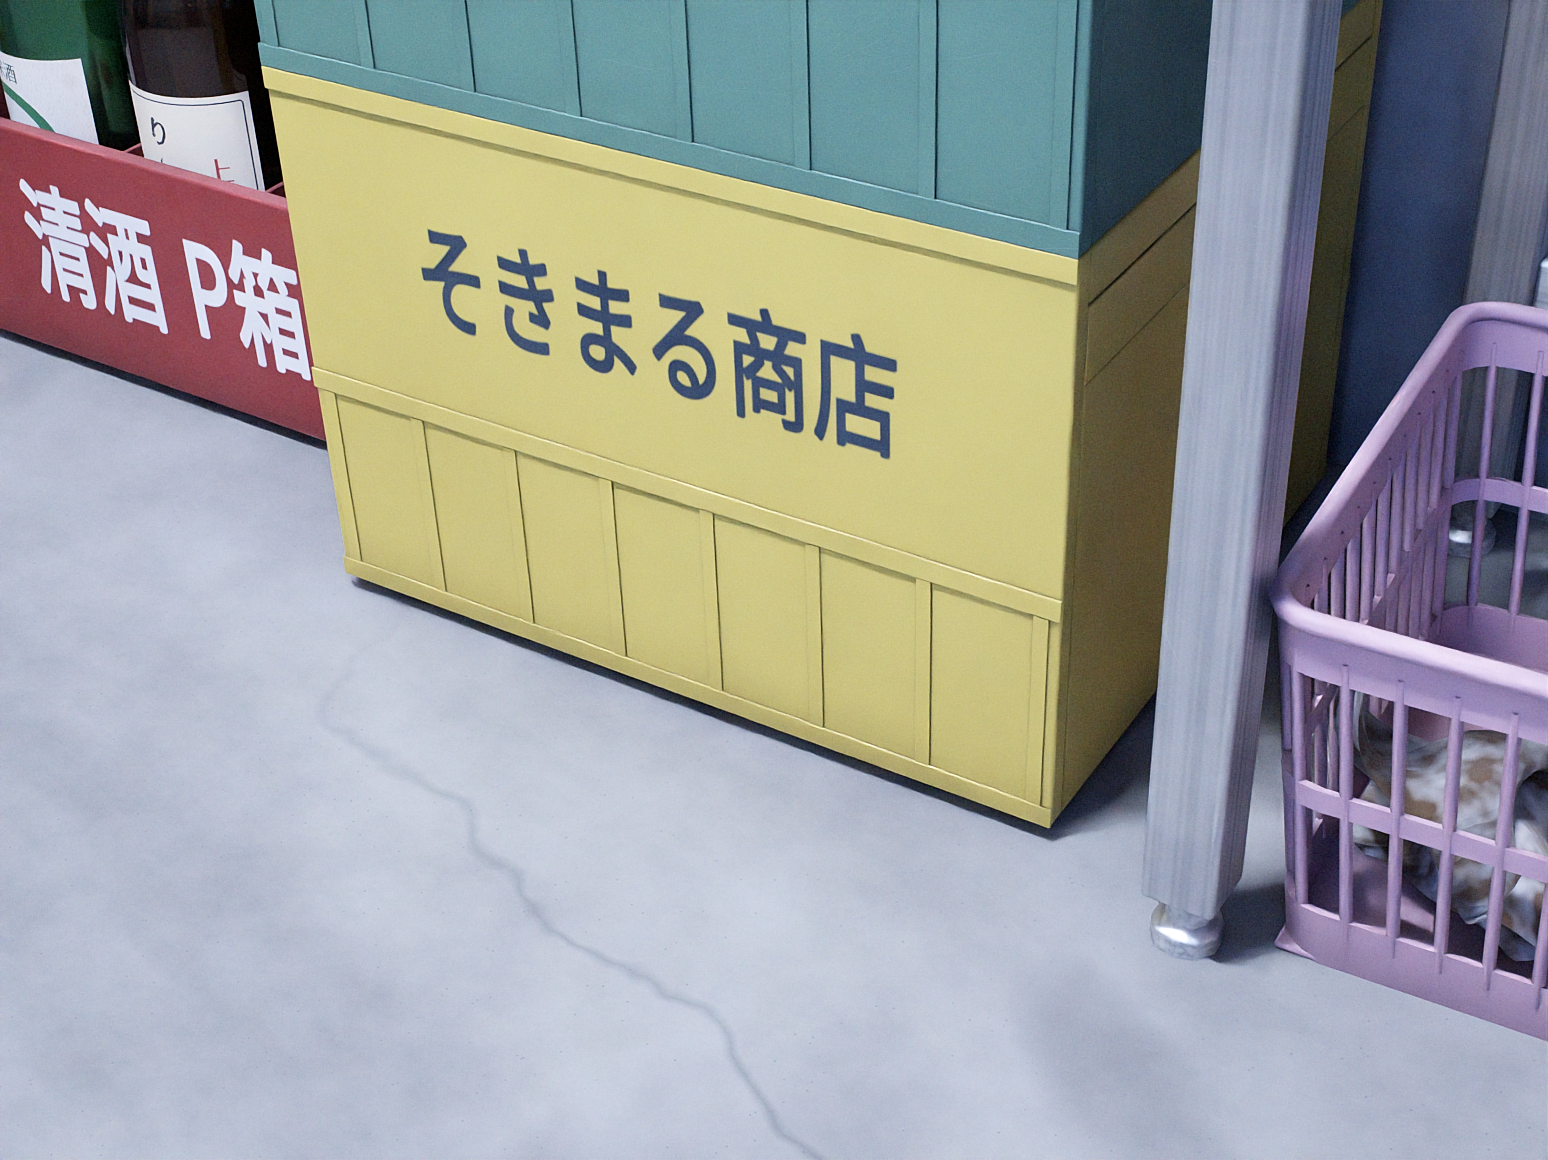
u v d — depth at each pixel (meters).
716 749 1.184
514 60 1.046
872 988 1.039
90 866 1.124
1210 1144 0.958
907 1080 0.992
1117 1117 0.971
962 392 1.004
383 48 1.087
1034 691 1.069
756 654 1.161
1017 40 0.900
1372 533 1.054
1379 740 1.076
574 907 1.089
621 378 1.113
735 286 1.044
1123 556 1.088
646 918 1.081
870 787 1.155
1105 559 1.067
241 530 1.369
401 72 1.089
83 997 1.049
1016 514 1.023
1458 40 1.218
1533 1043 0.998
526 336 1.134
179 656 1.266
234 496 1.400
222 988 1.051
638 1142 0.968
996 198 0.943
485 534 1.228
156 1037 1.027
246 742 1.201
